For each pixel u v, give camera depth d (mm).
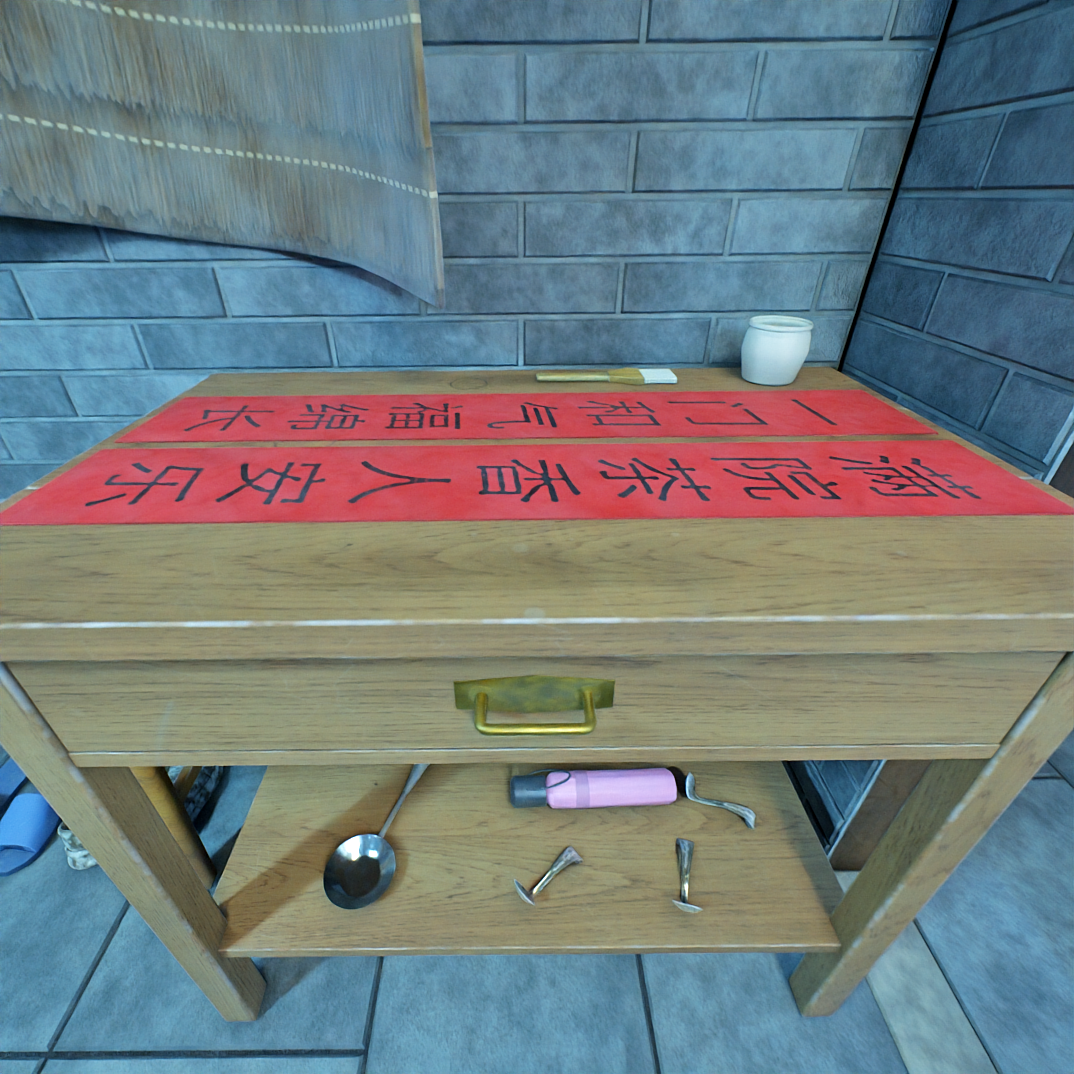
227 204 713
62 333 810
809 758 450
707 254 758
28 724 417
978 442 594
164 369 844
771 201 724
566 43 640
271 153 673
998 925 852
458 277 771
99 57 631
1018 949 825
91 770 469
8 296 782
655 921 685
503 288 779
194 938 619
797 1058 724
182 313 795
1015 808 1012
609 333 813
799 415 620
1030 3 529
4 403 868
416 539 408
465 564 380
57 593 356
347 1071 717
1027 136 533
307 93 618
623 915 691
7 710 408
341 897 706
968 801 478
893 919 598
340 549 398
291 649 341
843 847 883
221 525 428
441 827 789
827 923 681
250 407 662
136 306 790
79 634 334
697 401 665
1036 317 526
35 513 444
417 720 422
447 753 444
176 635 335
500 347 823
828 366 845
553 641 339
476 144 689
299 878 732
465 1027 754
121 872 537
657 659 388
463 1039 743
